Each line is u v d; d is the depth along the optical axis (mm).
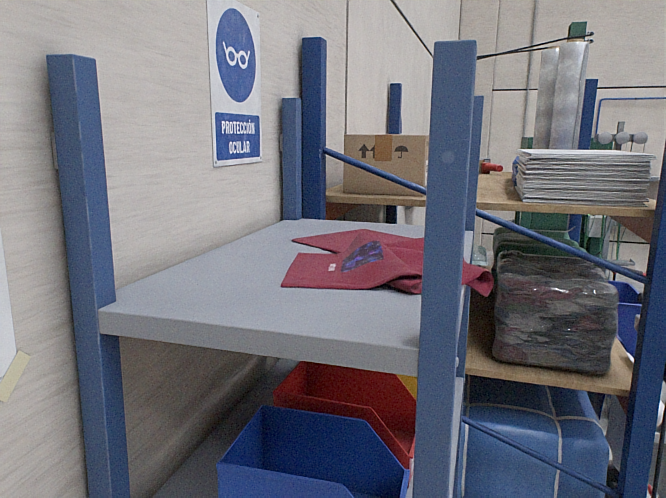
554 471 1416
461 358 1178
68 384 630
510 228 1238
